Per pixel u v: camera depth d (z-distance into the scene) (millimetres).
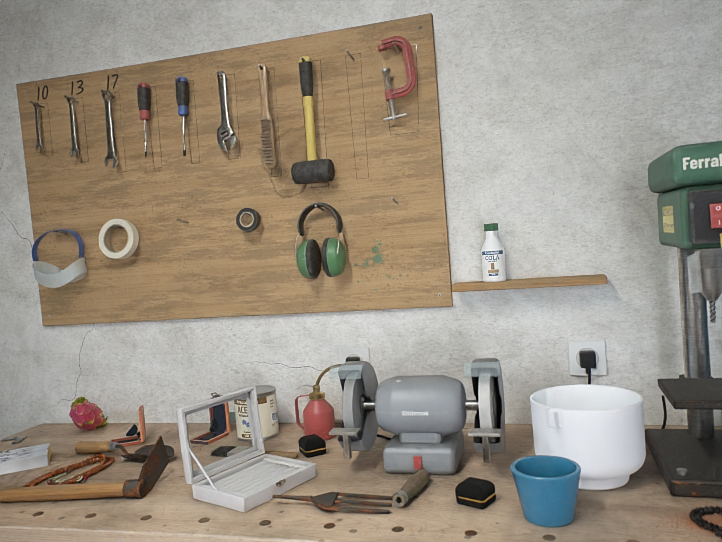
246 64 1727
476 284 1544
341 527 1102
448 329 1646
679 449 1267
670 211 1222
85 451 1634
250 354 1803
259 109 1726
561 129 1538
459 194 1614
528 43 1545
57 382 1987
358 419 1373
